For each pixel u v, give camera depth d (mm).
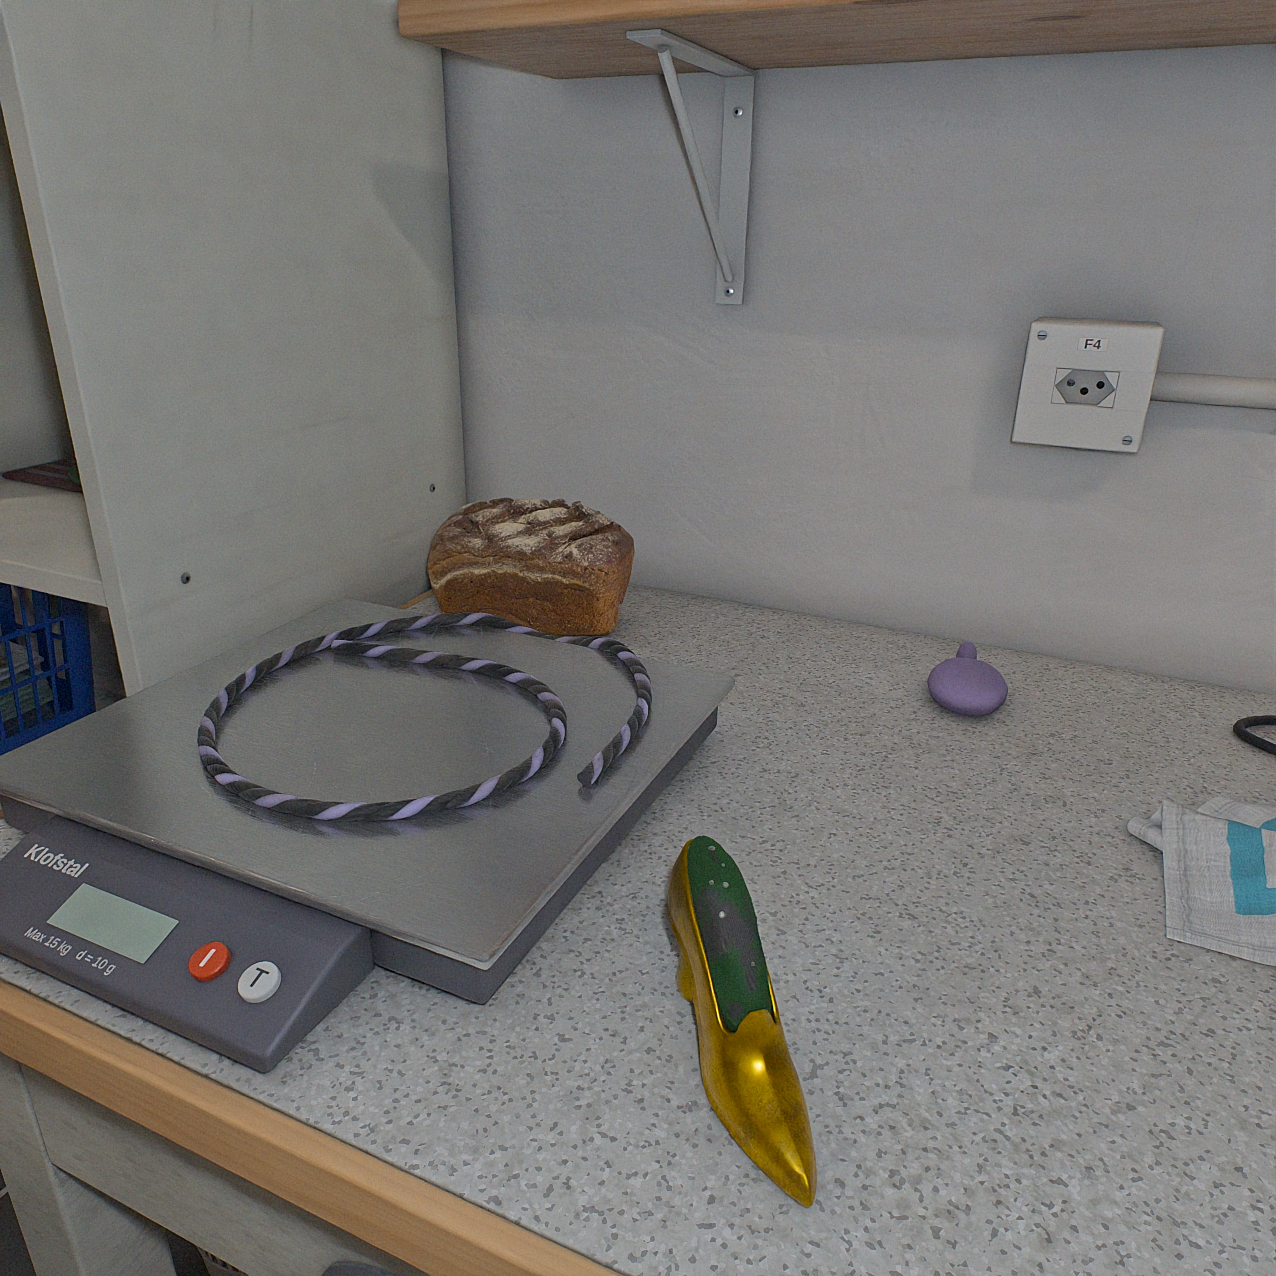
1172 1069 401
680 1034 415
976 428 761
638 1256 325
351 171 758
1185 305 675
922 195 720
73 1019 417
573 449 917
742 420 838
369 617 727
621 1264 322
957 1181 352
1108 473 732
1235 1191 350
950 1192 348
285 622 779
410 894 428
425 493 917
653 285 830
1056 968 455
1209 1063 404
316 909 432
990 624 811
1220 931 478
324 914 429
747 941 379
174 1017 398
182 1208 486
